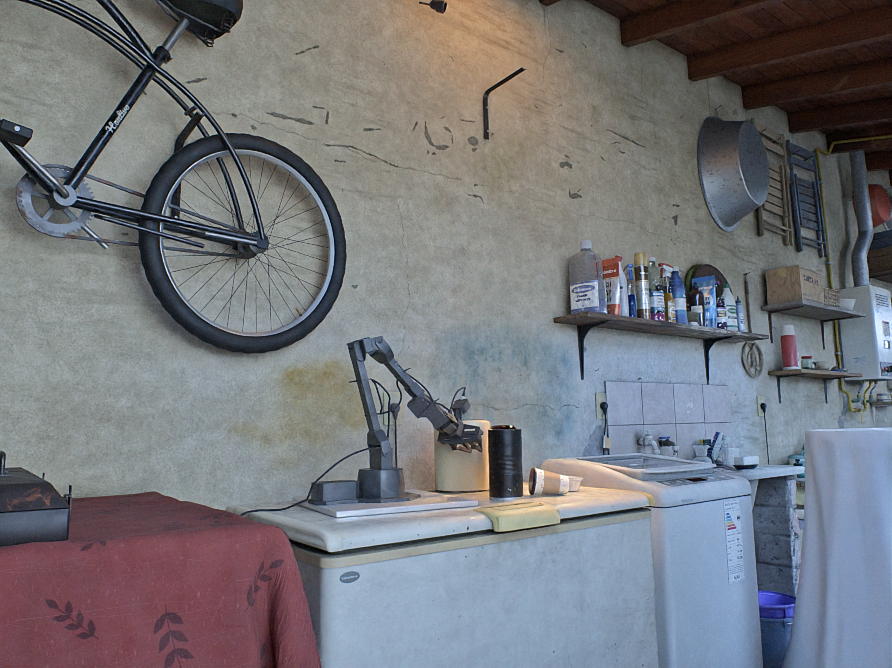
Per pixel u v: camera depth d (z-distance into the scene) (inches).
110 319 72.11
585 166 124.71
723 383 144.09
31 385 66.83
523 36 118.81
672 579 79.93
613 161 130.16
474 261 105.01
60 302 69.36
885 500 82.56
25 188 63.73
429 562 58.14
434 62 105.18
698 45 145.51
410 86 101.61
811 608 90.74
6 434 65.01
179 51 80.41
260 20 87.57
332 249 85.18
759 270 160.02
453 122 106.02
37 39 70.99
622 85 135.29
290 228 86.51
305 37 91.43
